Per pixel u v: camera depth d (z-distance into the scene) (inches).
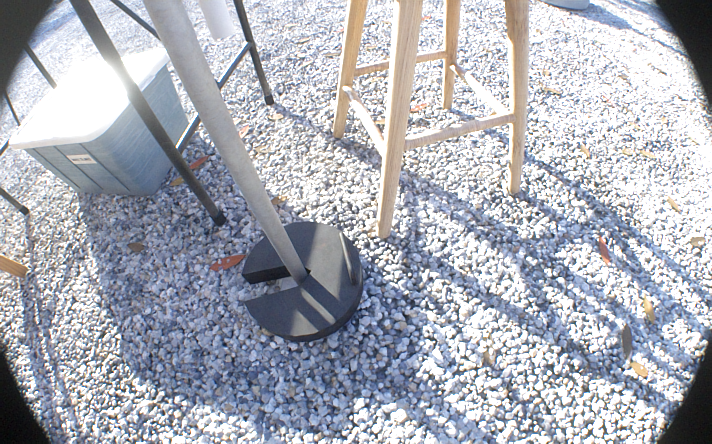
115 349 20.04
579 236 22.61
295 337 18.49
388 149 18.22
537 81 34.74
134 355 20.33
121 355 20.34
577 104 31.23
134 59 26.12
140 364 19.93
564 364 17.05
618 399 15.01
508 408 16.21
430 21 44.50
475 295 21.07
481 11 46.59
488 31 41.88
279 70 39.11
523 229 22.90
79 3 9.80
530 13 46.66
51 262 25.43
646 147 27.05
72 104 23.18
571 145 27.65
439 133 18.58
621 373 16.01
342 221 25.30
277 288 22.22
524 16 13.95
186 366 19.26
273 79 37.95
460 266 22.40
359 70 23.59
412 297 20.93
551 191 25.29
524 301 19.69
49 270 24.78
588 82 33.39
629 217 22.45
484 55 37.58
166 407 17.51
